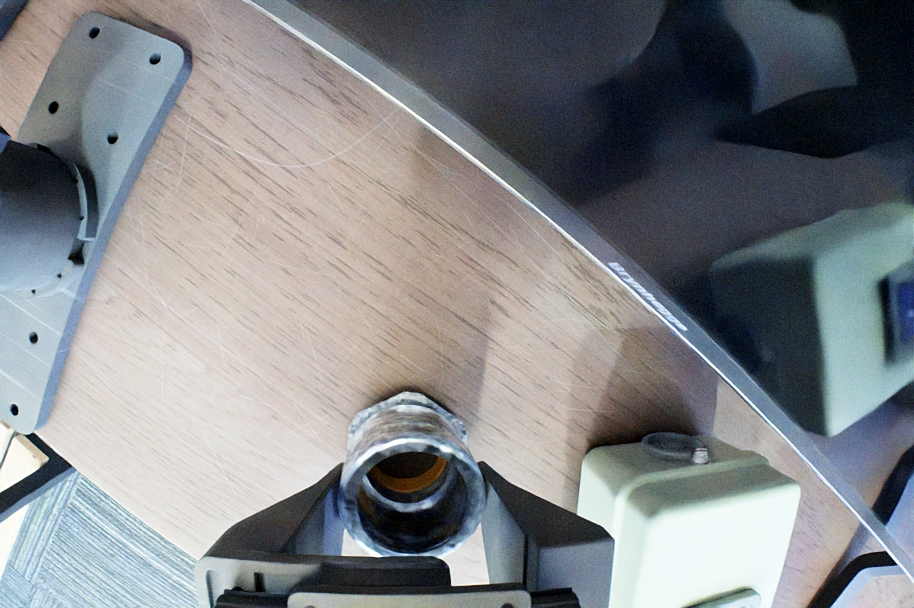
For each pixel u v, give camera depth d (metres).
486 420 0.211
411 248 0.202
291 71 0.191
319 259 0.198
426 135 0.200
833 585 0.247
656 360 0.219
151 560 0.742
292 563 0.094
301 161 0.194
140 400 0.193
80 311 0.185
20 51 0.172
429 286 0.204
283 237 0.196
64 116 0.169
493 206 0.205
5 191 0.120
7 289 0.145
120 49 0.170
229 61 0.187
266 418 0.200
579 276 0.212
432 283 0.204
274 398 0.200
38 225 0.140
